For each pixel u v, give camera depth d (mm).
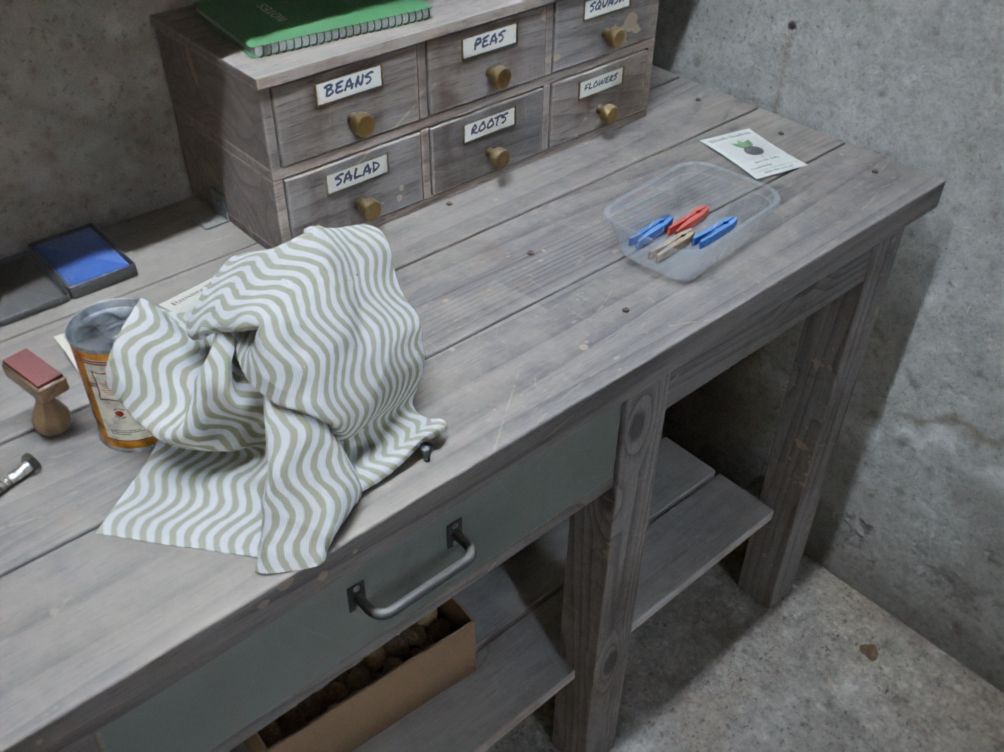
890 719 1560
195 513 780
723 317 1005
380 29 1018
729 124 1349
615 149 1287
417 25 1037
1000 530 1472
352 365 766
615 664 1348
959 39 1218
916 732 1544
